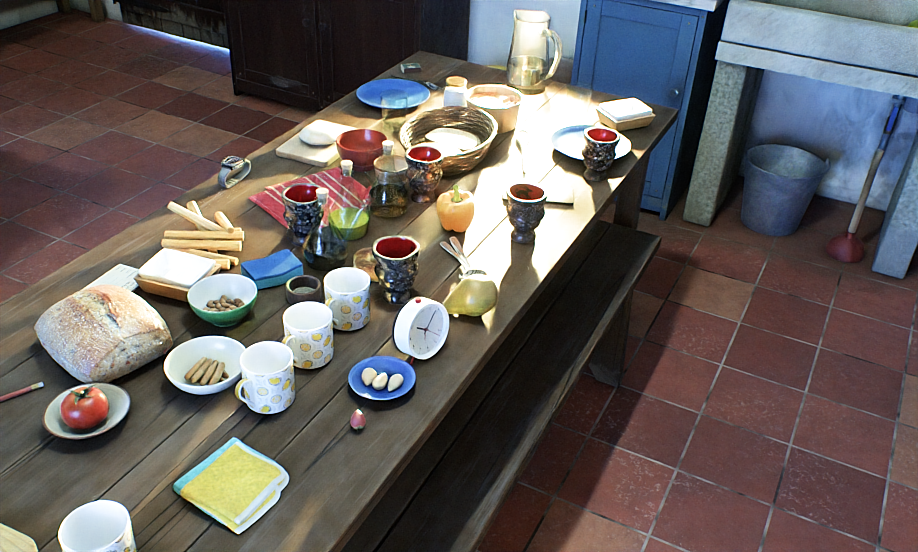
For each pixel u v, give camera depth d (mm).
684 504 2289
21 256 3081
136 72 4444
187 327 1578
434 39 3761
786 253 3308
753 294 3080
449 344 1569
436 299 1678
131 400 1420
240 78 4203
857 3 3209
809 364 2779
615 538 2190
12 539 1173
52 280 1677
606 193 2048
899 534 2245
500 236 1874
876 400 2655
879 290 3133
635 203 2551
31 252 3103
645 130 2338
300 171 2072
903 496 2349
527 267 1781
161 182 3547
